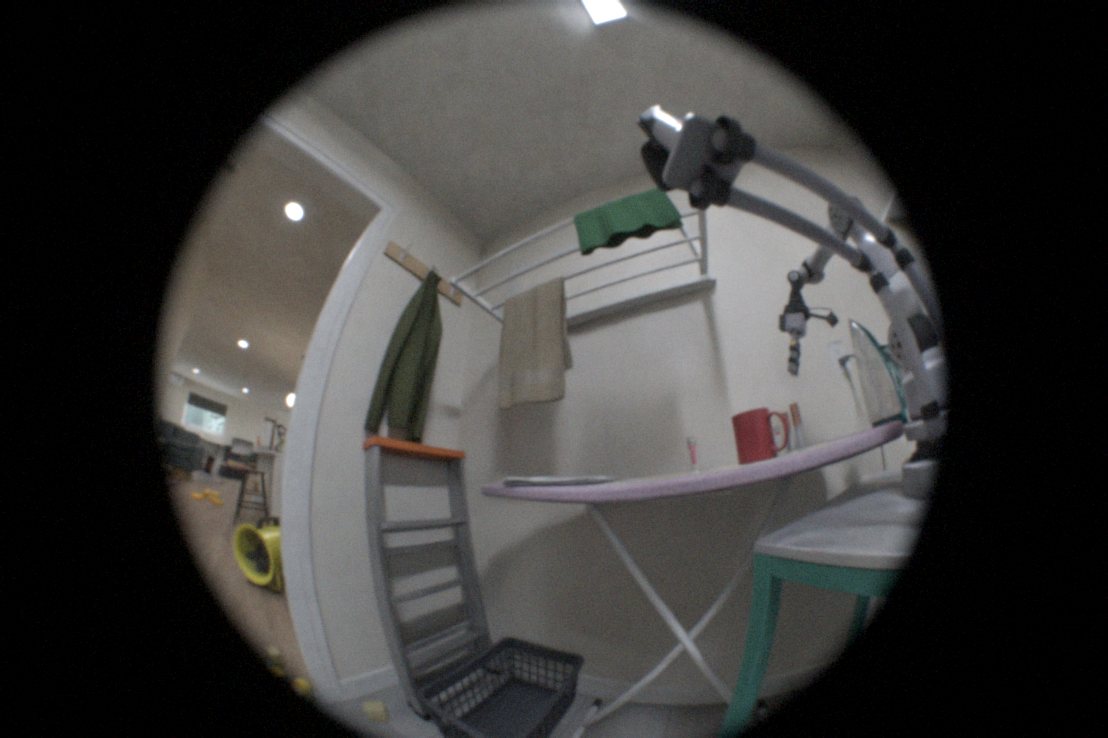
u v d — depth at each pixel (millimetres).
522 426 972
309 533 446
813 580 124
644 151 200
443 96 617
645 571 602
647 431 741
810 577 129
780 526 452
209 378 2805
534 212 1385
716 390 668
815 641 217
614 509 714
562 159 1041
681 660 421
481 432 1068
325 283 1628
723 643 388
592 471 788
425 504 877
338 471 606
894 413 193
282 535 377
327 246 1288
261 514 1647
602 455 789
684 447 671
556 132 885
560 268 1139
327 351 630
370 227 806
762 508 500
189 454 1162
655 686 401
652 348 810
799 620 293
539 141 933
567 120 818
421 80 502
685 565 554
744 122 615
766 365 602
